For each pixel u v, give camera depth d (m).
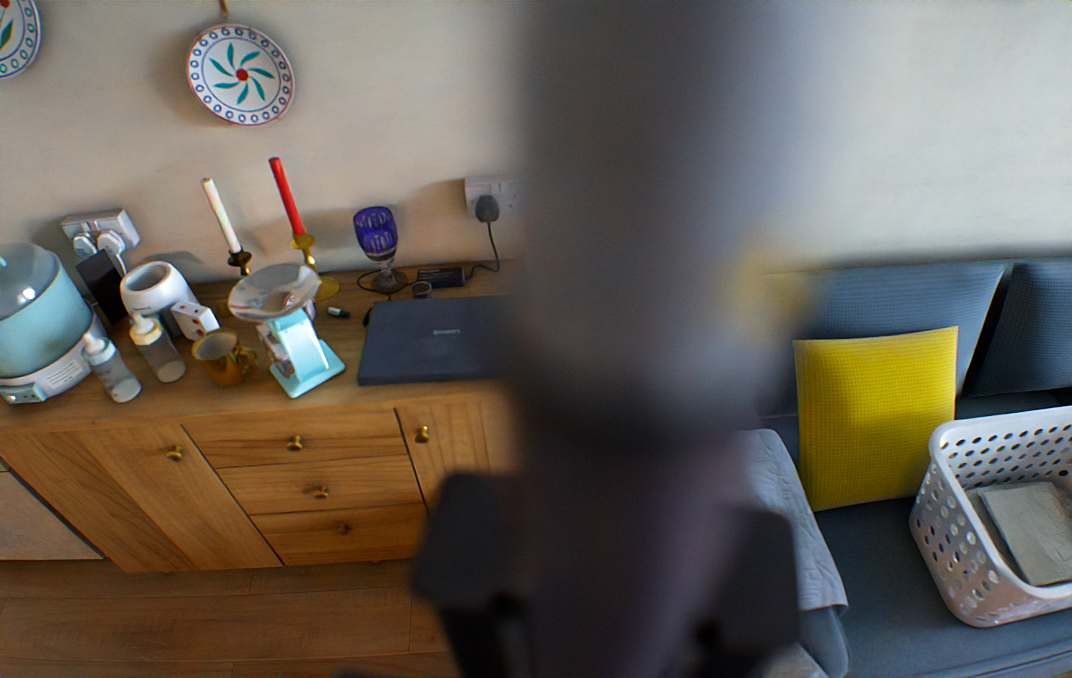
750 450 0.100
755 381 0.091
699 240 0.067
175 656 1.566
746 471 0.108
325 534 1.513
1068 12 1.107
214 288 1.417
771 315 0.083
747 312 0.077
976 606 1.172
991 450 1.247
